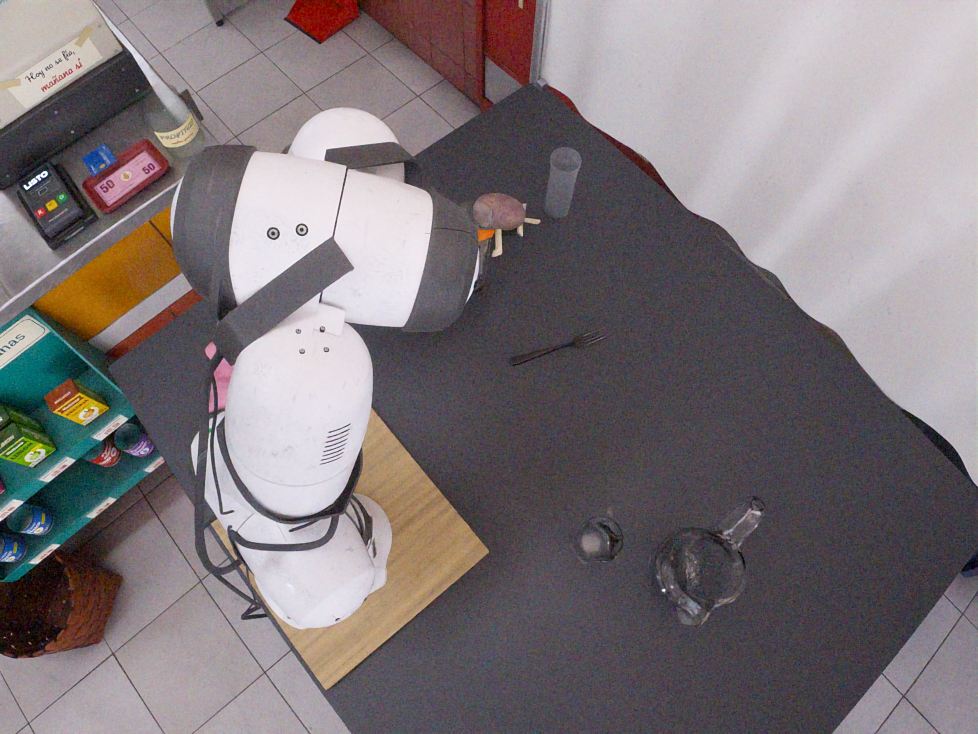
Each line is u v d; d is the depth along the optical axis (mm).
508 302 1100
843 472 993
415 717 861
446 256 409
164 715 1567
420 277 409
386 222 396
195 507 448
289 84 2358
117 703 1574
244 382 390
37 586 1614
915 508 970
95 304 1175
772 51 807
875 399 1039
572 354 1065
